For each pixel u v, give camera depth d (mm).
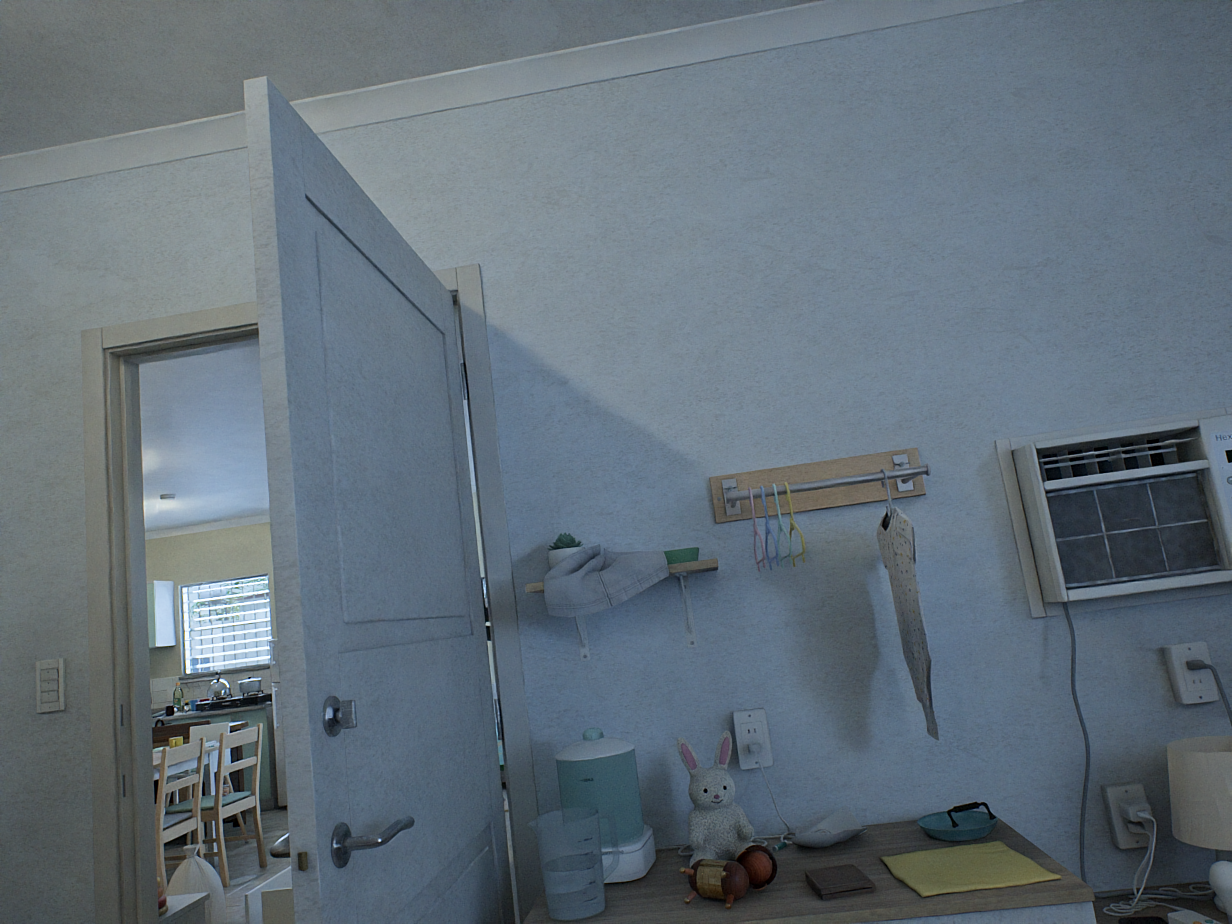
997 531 1894
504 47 2088
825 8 2078
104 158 2268
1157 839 1766
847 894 1415
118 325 2200
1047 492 1832
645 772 1898
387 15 1932
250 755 7464
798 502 1934
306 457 1184
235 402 4634
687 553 1811
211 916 4094
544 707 1945
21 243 2284
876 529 1924
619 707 1926
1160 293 1934
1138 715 1805
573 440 2033
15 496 2172
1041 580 1845
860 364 1985
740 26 2100
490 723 1901
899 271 2008
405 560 1520
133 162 2270
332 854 1090
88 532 2121
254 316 2162
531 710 1947
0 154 2249
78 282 2246
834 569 1920
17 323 2248
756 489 1793
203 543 8408
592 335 2068
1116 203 1976
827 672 1888
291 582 1114
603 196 2120
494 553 2000
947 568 1894
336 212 1428
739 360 2018
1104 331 1935
